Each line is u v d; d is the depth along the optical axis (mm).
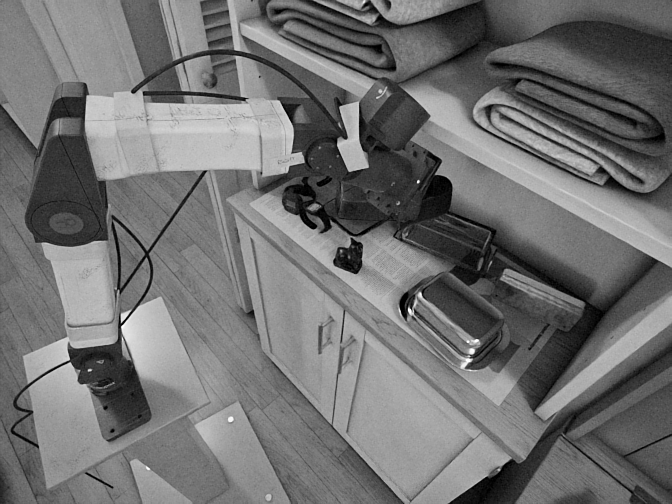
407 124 441
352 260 771
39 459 1288
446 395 654
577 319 699
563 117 409
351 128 421
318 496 1250
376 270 802
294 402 1435
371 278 789
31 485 1241
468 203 859
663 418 777
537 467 895
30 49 1961
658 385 688
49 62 2045
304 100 438
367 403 986
